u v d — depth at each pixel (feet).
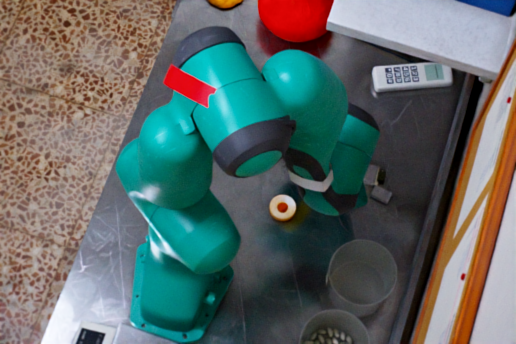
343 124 5.720
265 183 7.357
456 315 4.391
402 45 6.181
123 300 7.018
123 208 7.259
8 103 10.606
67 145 10.455
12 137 10.470
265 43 7.762
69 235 10.110
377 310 7.041
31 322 9.780
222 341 6.934
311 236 7.223
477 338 3.909
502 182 4.325
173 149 5.212
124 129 10.536
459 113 7.307
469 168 5.962
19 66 10.763
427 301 5.912
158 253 6.501
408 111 7.591
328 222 7.263
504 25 6.229
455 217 5.881
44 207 10.207
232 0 7.843
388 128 7.537
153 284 6.760
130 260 7.123
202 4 7.869
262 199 7.313
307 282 7.101
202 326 6.968
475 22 6.230
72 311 6.979
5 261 9.992
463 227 5.265
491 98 5.926
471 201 5.244
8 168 10.346
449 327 4.476
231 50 5.188
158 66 7.669
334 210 6.227
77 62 10.797
